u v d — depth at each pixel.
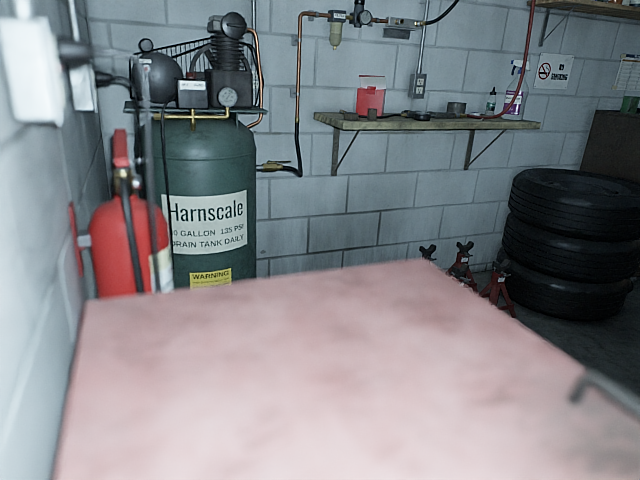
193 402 0.392
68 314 0.712
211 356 0.453
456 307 0.573
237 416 0.379
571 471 0.344
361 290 0.603
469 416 0.393
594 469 0.347
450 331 0.520
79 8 1.360
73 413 0.373
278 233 2.160
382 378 0.435
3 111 0.466
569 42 2.399
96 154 1.433
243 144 1.458
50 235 0.633
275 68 1.873
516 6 2.197
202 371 0.431
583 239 2.145
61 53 0.505
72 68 0.965
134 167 1.806
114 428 0.360
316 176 2.129
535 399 0.418
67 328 0.683
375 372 0.443
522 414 0.399
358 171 2.202
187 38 1.709
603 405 0.416
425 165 2.339
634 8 2.199
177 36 1.694
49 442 0.515
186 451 0.343
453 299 0.593
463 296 0.603
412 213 2.422
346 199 2.237
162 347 0.463
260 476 0.326
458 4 2.079
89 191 1.146
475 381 0.438
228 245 1.518
